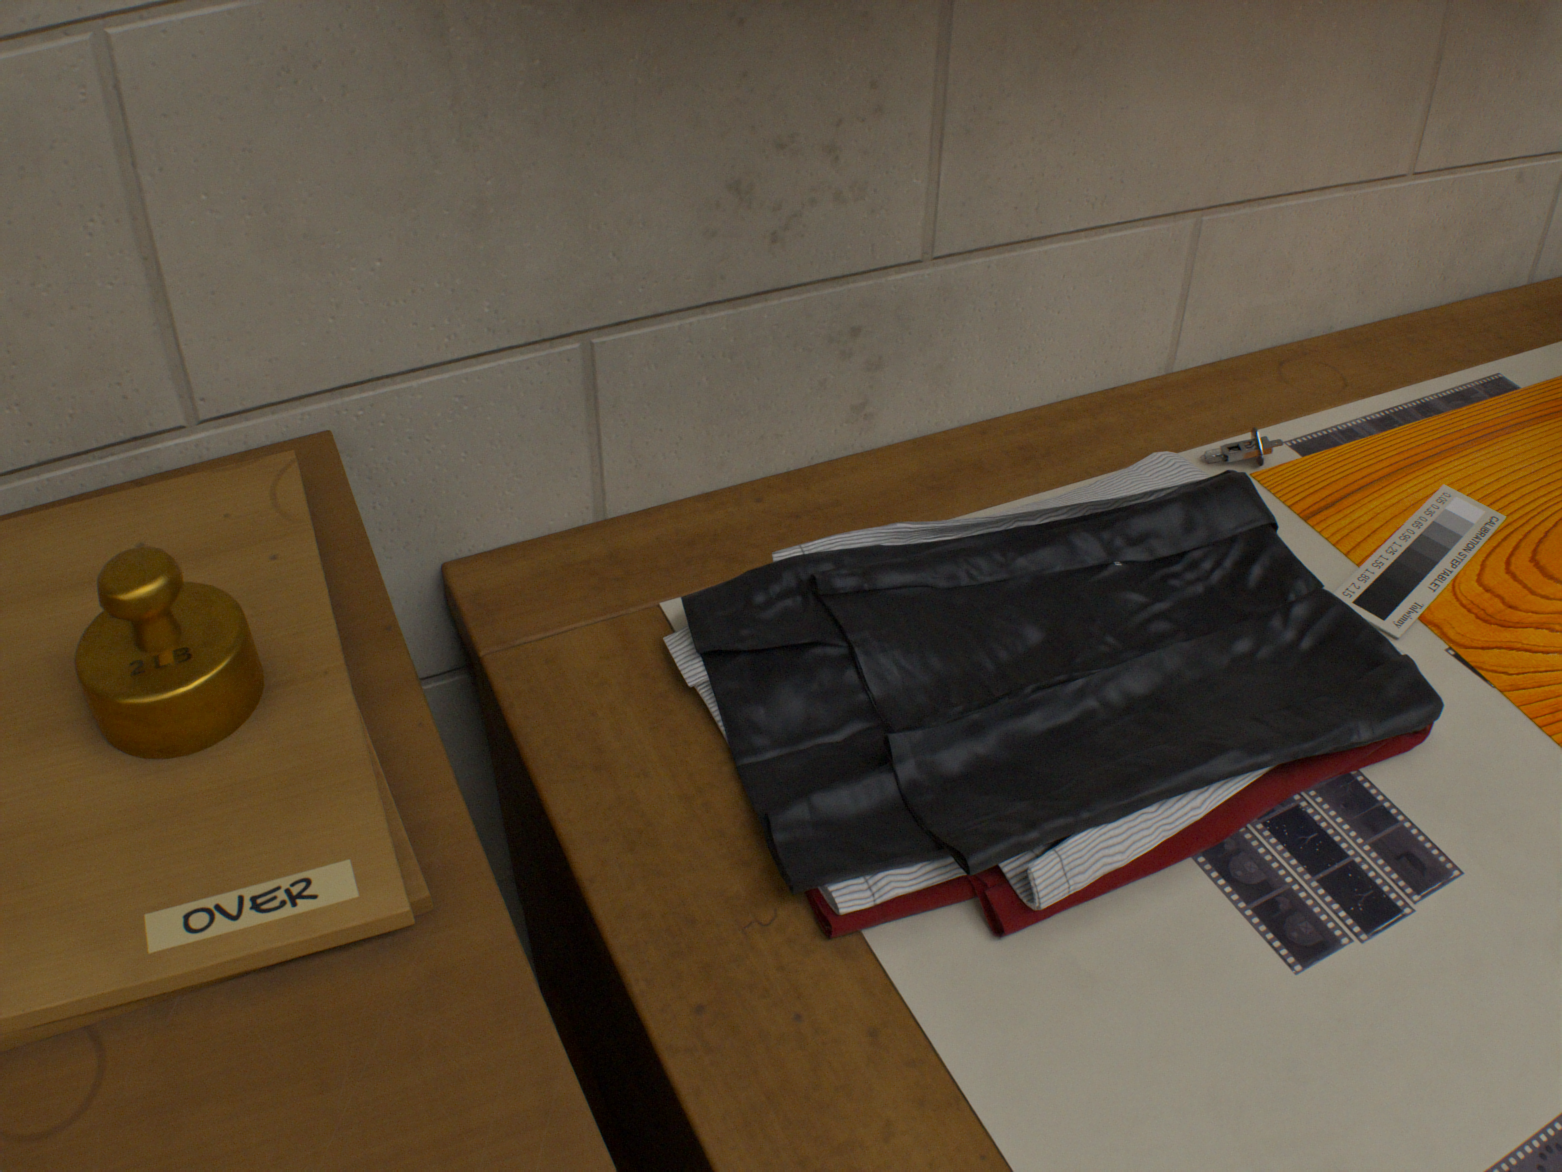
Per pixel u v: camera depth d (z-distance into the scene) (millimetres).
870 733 615
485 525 735
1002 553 689
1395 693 593
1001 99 715
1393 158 878
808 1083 491
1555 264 1044
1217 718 590
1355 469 810
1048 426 841
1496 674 666
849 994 523
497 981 411
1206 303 881
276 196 577
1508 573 732
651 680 661
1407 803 599
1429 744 628
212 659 453
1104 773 556
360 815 439
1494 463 820
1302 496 787
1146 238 822
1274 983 524
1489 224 970
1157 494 739
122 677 445
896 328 779
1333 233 896
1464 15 827
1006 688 635
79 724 467
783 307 736
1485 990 516
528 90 601
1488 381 903
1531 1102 472
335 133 572
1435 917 547
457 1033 395
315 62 549
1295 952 536
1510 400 882
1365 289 947
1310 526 765
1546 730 633
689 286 702
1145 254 830
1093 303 835
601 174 642
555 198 639
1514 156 937
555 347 689
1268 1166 460
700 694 643
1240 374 897
